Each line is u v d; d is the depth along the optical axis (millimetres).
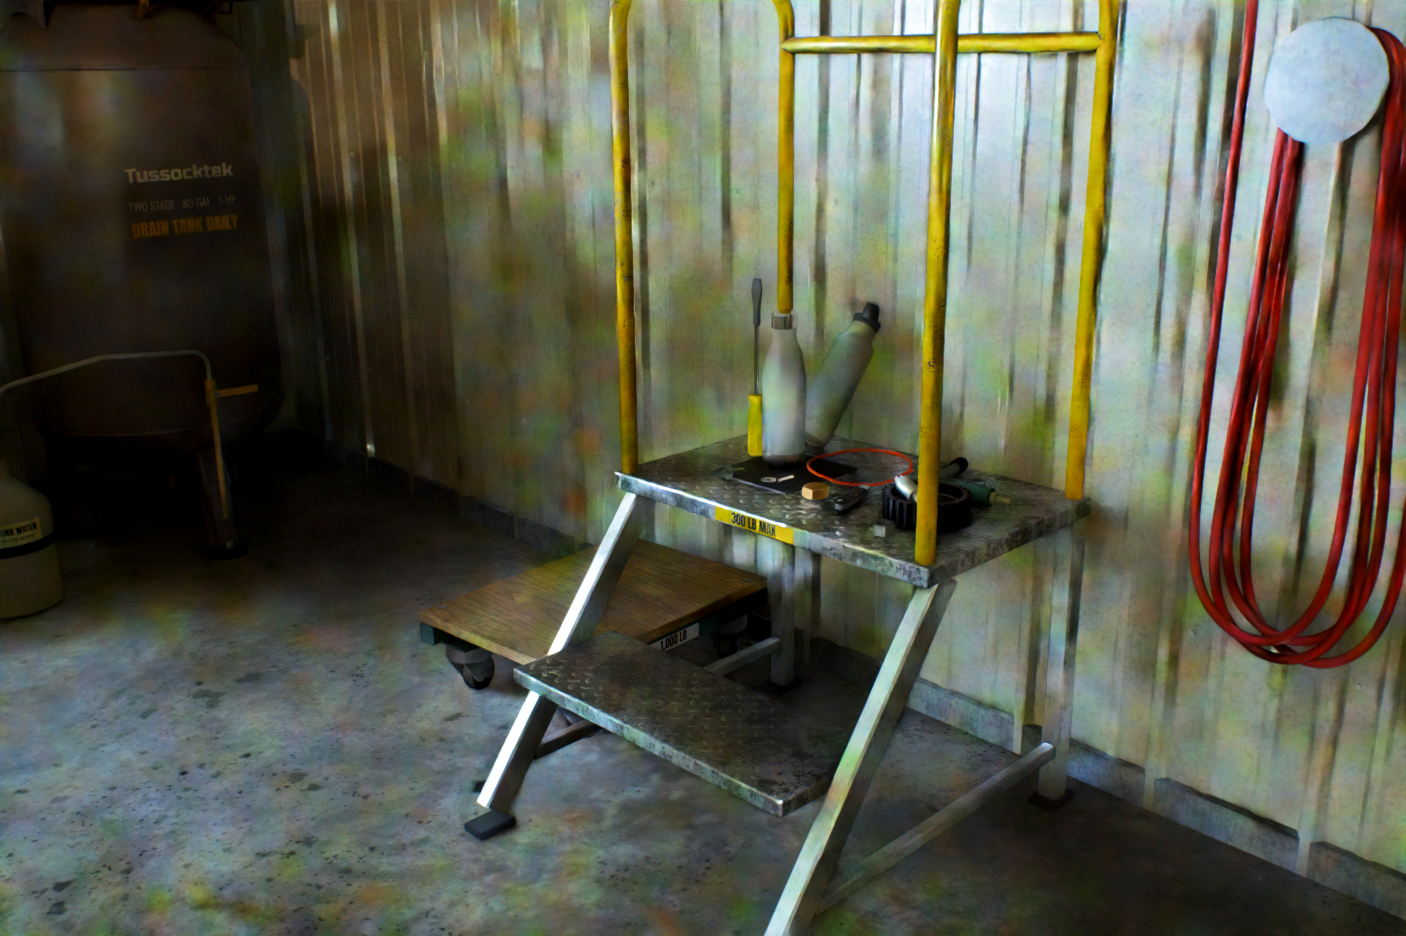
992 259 2230
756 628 2838
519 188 3166
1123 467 2129
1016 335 2226
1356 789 1956
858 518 1997
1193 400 1998
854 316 2381
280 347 4218
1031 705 2356
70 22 3007
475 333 3436
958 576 2426
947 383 2353
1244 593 1952
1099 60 1883
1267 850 2062
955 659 2472
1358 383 1714
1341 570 1886
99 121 3009
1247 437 1886
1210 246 1931
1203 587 1962
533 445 3341
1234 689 2067
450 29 3238
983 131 2191
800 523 1979
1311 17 1780
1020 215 2170
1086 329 1990
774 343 2172
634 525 2248
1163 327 2029
